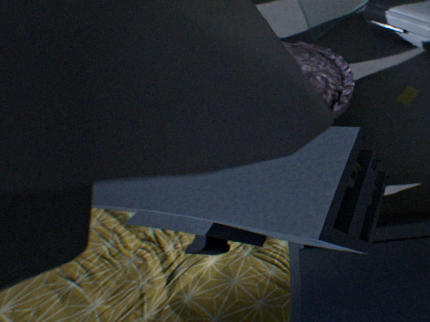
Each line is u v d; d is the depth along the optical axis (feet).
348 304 0.461
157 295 0.569
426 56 0.997
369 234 0.468
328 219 0.307
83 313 0.556
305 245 0.512
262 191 0.342
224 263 0.592
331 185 0.341
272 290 0.587
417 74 0.952
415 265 0.512
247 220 0.305
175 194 0.352
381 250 0.521
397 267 0.506
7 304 0.562
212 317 0.557
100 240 0.617
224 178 0.368
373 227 0.490
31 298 0.567
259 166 0.382
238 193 0.343
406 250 0.526
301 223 0.297
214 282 0.579
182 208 0.329
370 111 0.868
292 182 0.351
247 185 0.353
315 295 0.462
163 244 0.618
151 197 0.352
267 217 0.307
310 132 0.167
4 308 0.560
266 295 0.582
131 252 0.607
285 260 0.623
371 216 0.500
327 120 0.173
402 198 0.740
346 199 0.414
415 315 0.464
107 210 0.646
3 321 0.551
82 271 0.588
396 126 0.849
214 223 0.352
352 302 0.464
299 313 0.446
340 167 0.364
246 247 0.614
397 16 0.857
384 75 0.940
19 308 0.560
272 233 0.326
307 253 0.500
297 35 1.011
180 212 0.324
